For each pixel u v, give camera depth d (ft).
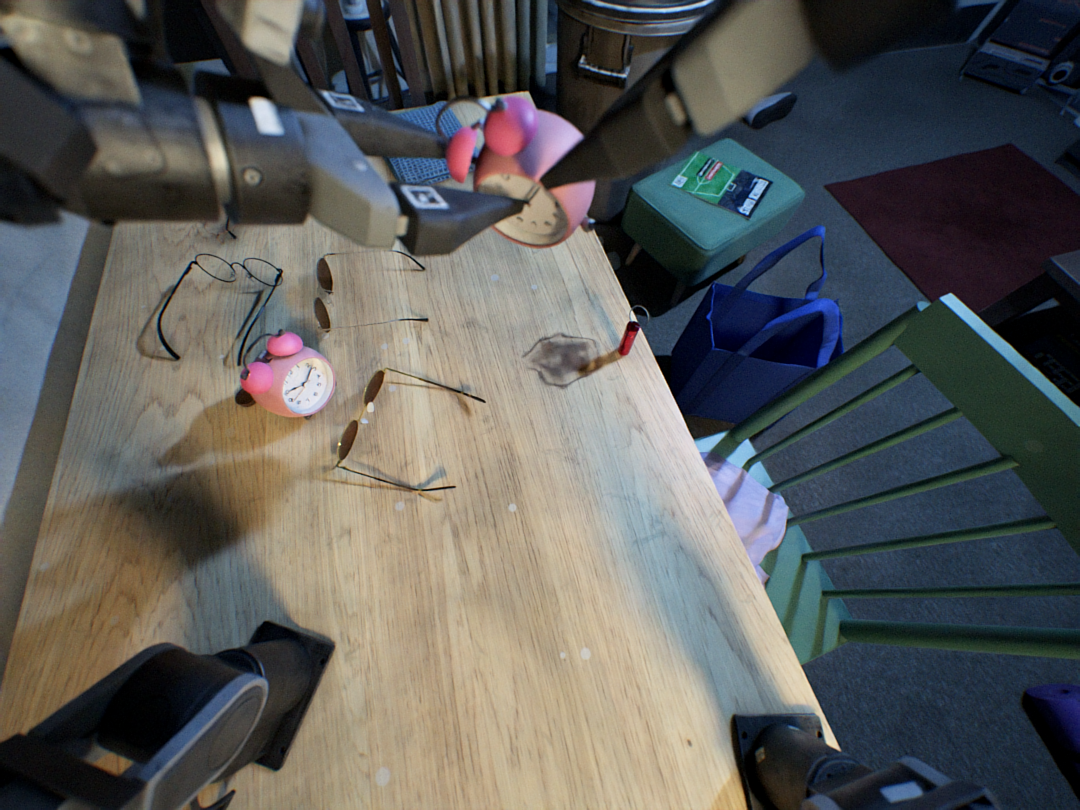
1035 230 5.691
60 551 1.445
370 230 0.634
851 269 5.367
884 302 5.129
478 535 1.482
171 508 1.514
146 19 0.479
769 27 0.420
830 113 6.917
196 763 0.813
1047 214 5.837
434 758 1.204
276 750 1.192
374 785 1.176
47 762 0.701
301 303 1.939
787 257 5.450
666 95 0.478
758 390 3.742
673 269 4.451
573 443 1.642
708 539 1.484
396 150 0.868
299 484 1.558
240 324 1.882
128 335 1.849
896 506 4.005
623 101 0.504
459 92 6.780
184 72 4.155
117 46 0.451
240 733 0.930
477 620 1.363
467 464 1.599
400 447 1.627
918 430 1.714
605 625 1.360
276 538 1.471
